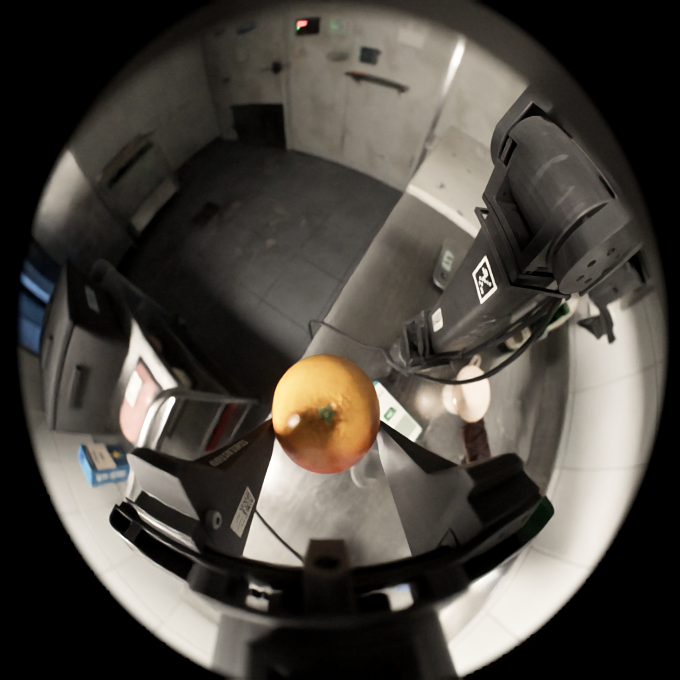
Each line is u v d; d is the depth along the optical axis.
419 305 0.433
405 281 0.447
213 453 0.065
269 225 1.526
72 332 0.163
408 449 0.081
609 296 0.097
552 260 0.057
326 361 0.103
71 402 0.154
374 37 0.547
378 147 1.510
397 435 0.096
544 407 0.371
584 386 0.254
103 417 0.295
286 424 0.088
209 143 1.923
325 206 1.631
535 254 0.061
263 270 1.399
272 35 0.560
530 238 0.076
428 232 0.504
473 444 0.330
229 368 1.184
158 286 1.290
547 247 0.053
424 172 0.595
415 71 0.718
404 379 0.385
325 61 0.858
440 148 0.705
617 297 0.081
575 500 0.133
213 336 1.230
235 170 1.766
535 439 0.353
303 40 0.651
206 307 1.282
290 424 0.087
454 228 0.526
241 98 1.304
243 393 0.943
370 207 1.675
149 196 1.212
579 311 0.336
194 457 0.572
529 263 0.067
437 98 0.840
